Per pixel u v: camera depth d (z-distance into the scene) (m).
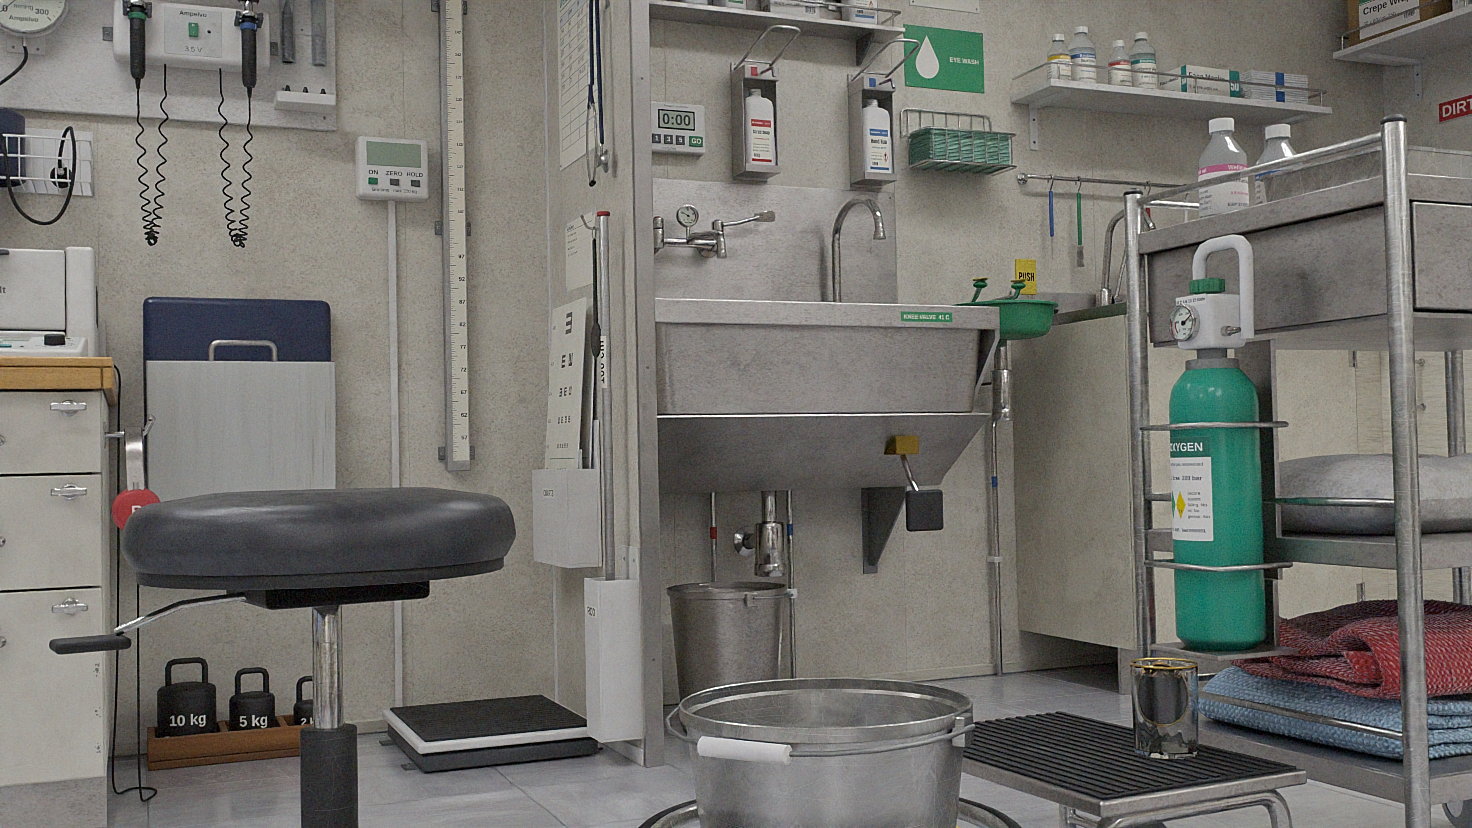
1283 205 1.624
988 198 3.705
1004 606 3.681
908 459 3.243
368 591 1.272
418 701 3.084
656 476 2.664
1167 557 3.292
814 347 2.989
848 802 1.260
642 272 2.667
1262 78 3.883
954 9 3.680
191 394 2.795
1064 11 3.820
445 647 3.111
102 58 2.863
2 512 2.184
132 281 2.887
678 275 3.341
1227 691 1.781
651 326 2.671
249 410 2.839
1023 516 3.667
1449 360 2.086
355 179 3.069
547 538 2.984
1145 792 1.411
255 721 2.810
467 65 3.174
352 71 3.075
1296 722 1.662
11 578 2.186
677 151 3.335
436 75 3.146
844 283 3.514
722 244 3.093
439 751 2.624
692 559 3.345
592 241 2.830
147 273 2.899
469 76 3.175
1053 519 3.548
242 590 1.293
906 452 3.152
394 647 3.055
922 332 3.089
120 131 2.888
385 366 3.081
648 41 2.688
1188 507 1.615
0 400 2.189
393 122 3.106
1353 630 1.586
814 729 1.250
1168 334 1.833
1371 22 4.022
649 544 2.654
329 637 1.313
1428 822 1.455
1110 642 3.345
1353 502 1.534
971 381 3.150
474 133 3.175
